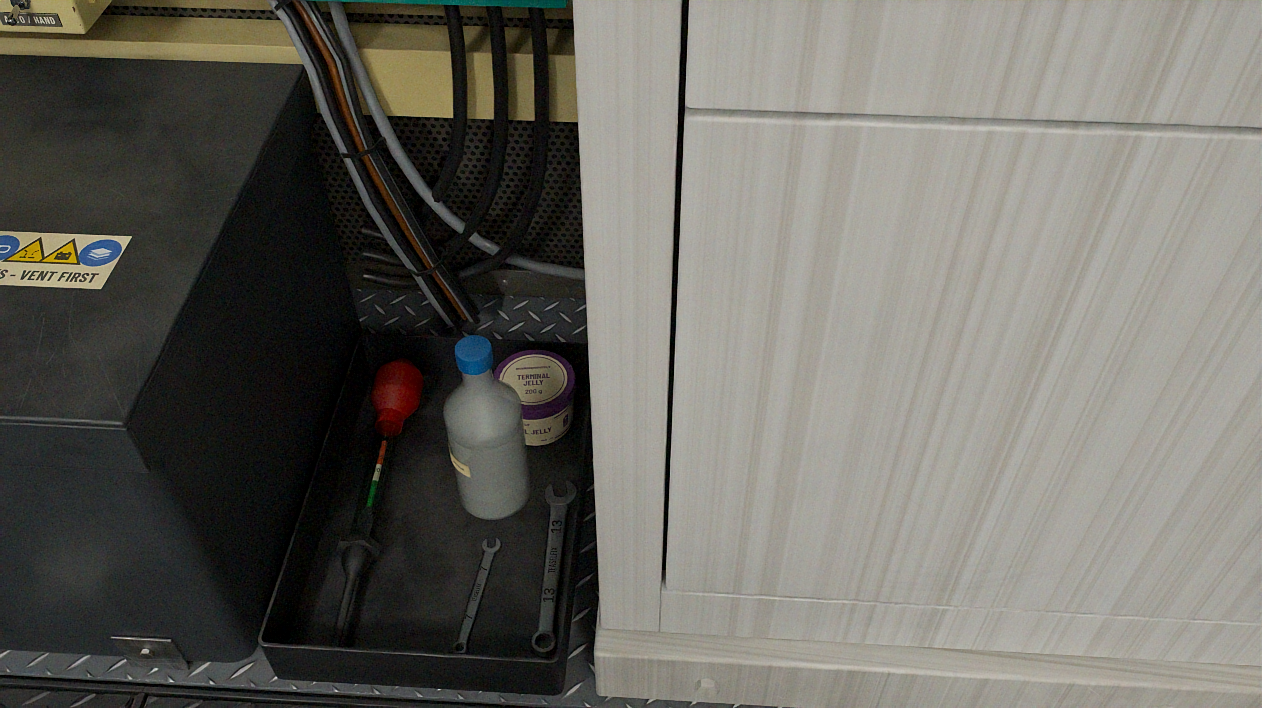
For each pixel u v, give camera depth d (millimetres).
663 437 655
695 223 531
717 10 448
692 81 473
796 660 814
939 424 629
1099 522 689
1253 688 797
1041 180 499
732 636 828
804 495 688
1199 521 681
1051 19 441
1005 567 733
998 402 612
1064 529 697
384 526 982
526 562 955
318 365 1007
